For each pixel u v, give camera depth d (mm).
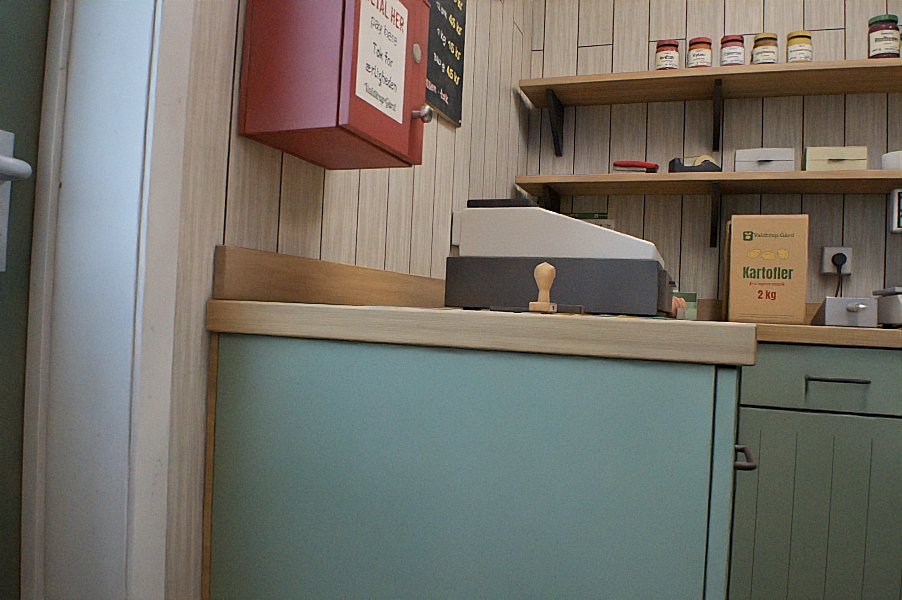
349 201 1185
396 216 1369
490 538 719
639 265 1159
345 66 835
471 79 1768
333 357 792
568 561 690
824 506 1463
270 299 942
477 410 729
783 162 1882
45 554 772
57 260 777
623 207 2247
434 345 737
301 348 807
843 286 2010
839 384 1461
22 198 764
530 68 2351
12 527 763
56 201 777
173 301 778
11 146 743
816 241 2040
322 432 794
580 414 690
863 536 1433
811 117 2053
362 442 775
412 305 1409
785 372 1501
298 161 1031
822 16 2047
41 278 769
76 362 761
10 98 743
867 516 1432
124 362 735
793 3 2078
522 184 2139
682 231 2179
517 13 2169
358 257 1224
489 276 1251
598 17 2293
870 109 1995
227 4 859
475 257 1263
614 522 675
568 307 1049
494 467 720
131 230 737
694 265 2163
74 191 770
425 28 1042
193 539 838
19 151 757
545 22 2357
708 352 638
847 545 1444
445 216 1627
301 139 904
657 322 656
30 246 777
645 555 663
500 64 2010
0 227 735
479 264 1259
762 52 1907
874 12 1995
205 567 848
